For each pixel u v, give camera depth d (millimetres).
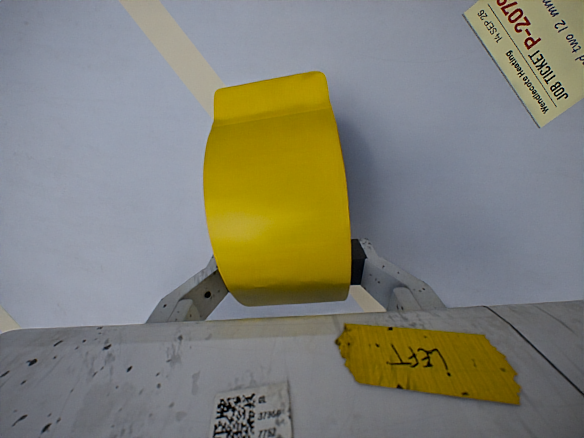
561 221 152
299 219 61
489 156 150
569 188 148
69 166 183
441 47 142
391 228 164
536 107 141
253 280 71
